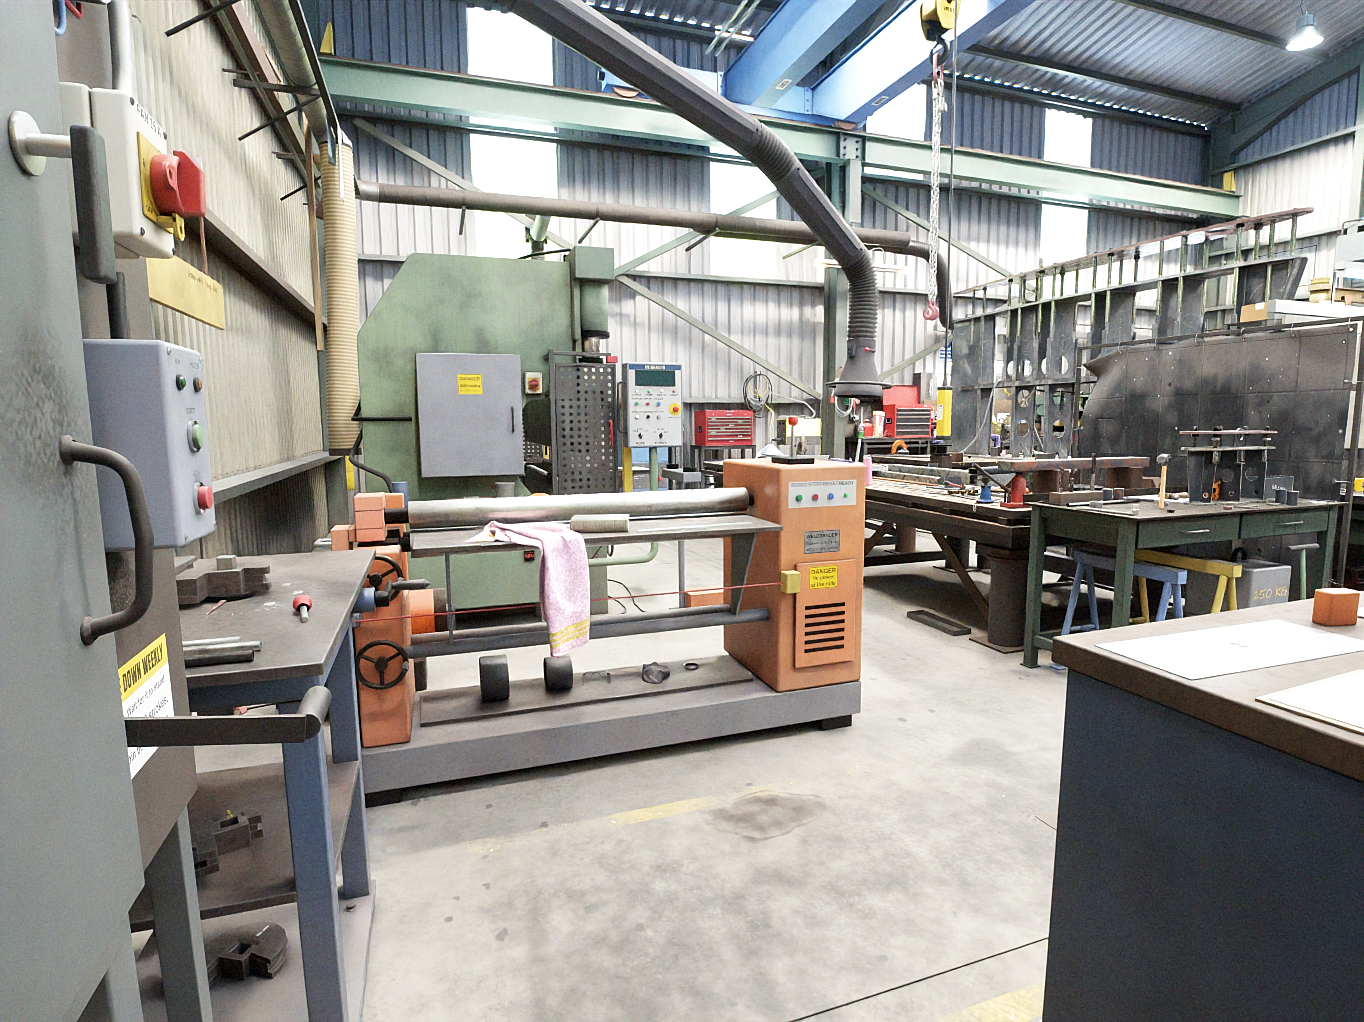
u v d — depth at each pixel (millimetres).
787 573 2706
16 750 407
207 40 4330
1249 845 820
